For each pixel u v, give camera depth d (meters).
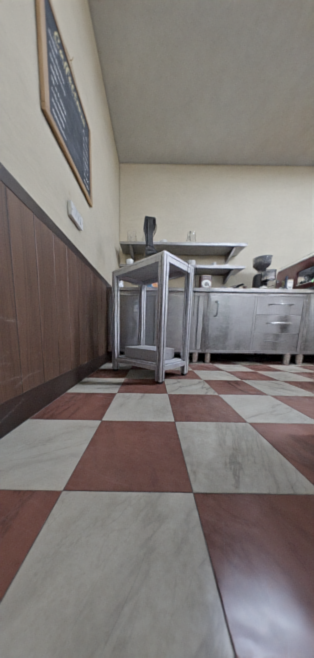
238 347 1.552
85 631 0.170
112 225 1.645
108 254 1.528
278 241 1.973
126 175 1.881
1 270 0.454
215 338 1.540
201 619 0.178
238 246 1.773
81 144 0.888
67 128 0.745
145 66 1.178
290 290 1.456
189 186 1.894
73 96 0.791
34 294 0.584
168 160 1.825
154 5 0.957
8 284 0.477
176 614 0.181
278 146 1.671
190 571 0.214
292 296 1.489
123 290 1.471
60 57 0.678
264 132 1.556
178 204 1.921
